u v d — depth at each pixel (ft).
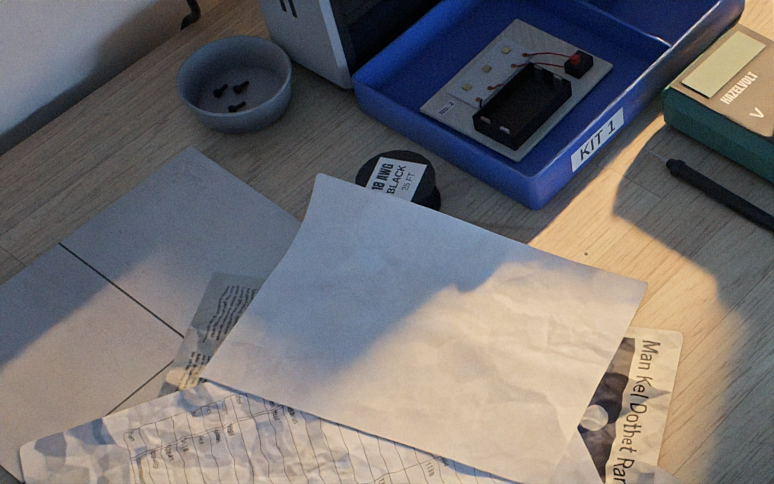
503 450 2.439
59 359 2.606
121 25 3.047
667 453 2.437
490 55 2.976
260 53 2.990
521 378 2.525
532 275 2.665
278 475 2.433
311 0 2.769
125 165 2.883
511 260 2.680
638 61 2.971
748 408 2.481
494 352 2.558
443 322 2.603
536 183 2.698
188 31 3.100
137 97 2.992
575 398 2.495
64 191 2.850
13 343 2.632
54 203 2.833
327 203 2.732
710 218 2.732
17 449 2.500
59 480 2.457
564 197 2.781
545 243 2.717
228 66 3.009
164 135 2.926
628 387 2.513
